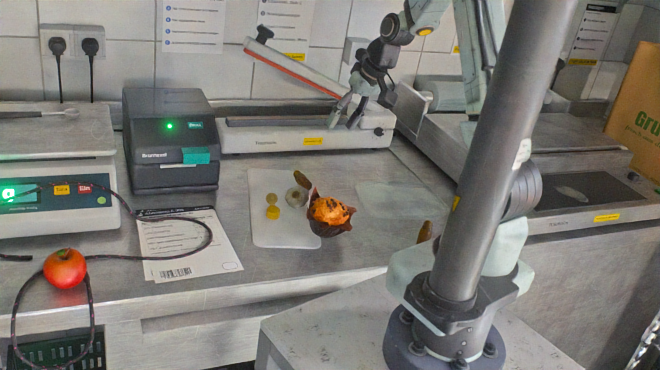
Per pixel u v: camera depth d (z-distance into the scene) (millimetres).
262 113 1513
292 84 1544
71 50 1238
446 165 1397
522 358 850
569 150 1442
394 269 689
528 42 484
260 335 844
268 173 1277
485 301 646
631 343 1776
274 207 1121
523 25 482
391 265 696
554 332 1500
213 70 1438
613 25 1891
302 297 1012
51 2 1217
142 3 1291
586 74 1959
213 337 986
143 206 1092
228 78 1465
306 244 1062
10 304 818
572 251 1270
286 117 1379
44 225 935
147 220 1033
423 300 631
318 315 863
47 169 983
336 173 1337
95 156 1034
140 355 943
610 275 1462
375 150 1484
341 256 1054
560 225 1227
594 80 1990
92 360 1611
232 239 1045
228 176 1244
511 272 718
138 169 1081
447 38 1661
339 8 1484
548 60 490
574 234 1265
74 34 1224
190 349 979
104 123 1117
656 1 1859
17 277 868
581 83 1972
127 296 873
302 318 852
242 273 966
